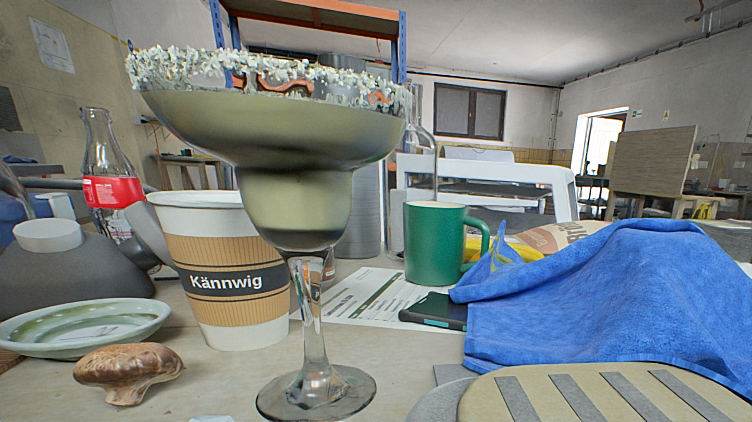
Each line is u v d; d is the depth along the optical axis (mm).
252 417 230
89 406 231
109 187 418
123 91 3990
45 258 323
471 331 340
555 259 376
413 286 491
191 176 5575
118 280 353
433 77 10481
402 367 297
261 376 273
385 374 286
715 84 6636
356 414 239
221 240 264
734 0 4049
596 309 325
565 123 11178
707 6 5754
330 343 328
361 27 2306
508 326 341
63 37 3163
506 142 11654
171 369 236
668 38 7173
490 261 486
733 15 6002
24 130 2720
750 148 6122
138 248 377
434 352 324
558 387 200
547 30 7181
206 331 299
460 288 395
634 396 196
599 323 304
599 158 11175
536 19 6692
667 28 6699
